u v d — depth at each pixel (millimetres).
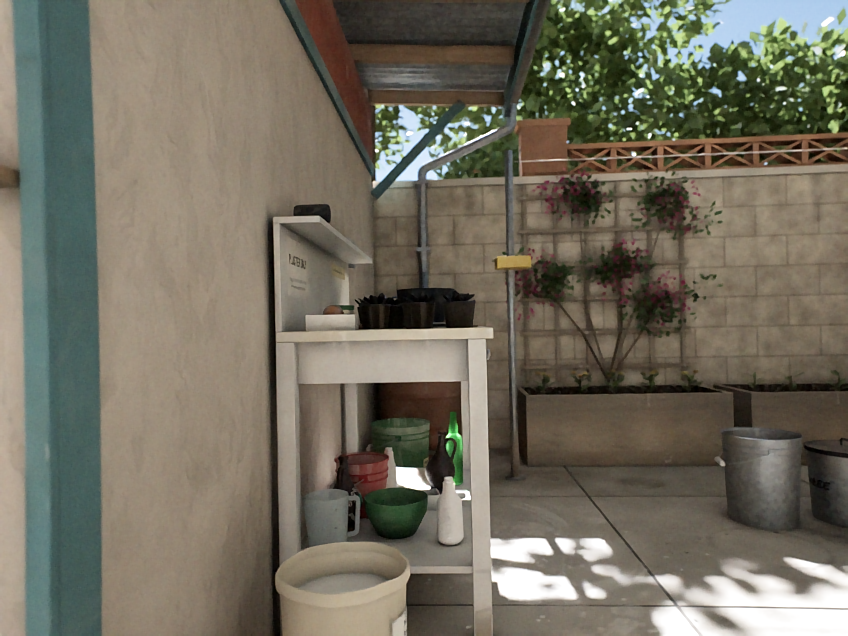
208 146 1285
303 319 1924
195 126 1221
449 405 3657
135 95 990
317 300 2135
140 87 1007
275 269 1671
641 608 1829
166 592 1062
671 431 3578
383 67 3679
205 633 1225
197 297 1209
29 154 735
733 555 2226
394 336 1658
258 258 1602
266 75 1718
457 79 3821
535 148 4135
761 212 4069
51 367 740
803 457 3549
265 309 1653
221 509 1315
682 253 4075
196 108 1229
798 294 4059
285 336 1670
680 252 4075
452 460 2360
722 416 3567
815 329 4055
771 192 4067
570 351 4117
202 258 1238
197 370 1202
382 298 1845
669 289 4092
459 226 4148
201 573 1208
